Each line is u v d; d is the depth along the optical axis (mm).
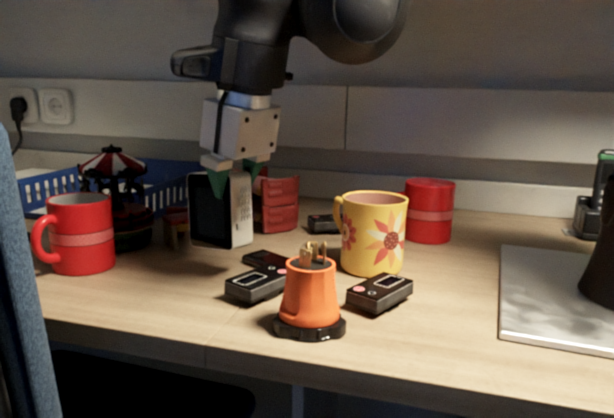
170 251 787
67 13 1250
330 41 509
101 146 1312
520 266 725
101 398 919
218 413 886
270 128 643
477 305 620
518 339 530
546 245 857
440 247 834
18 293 441
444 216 839
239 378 1365
